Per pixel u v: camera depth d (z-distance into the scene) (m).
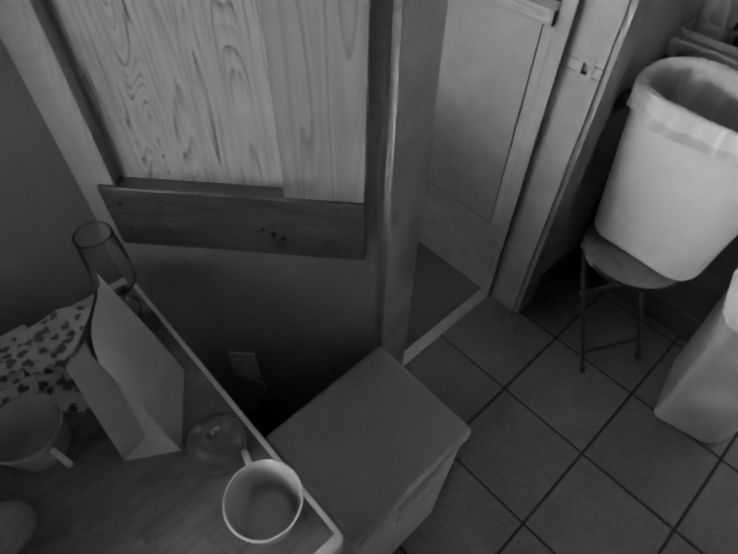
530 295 1.966
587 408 1.738
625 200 1.481
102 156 0.831
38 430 0.754
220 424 0.701
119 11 0.672
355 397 1.149
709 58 1.378
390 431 1.100
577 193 1.683
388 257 1.003
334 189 0.837
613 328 1.948
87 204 0.962
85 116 0.778
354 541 0.965
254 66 0.715
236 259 1.048
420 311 1.982
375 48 0.694
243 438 0.708
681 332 1.895
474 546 1.463
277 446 1.076
